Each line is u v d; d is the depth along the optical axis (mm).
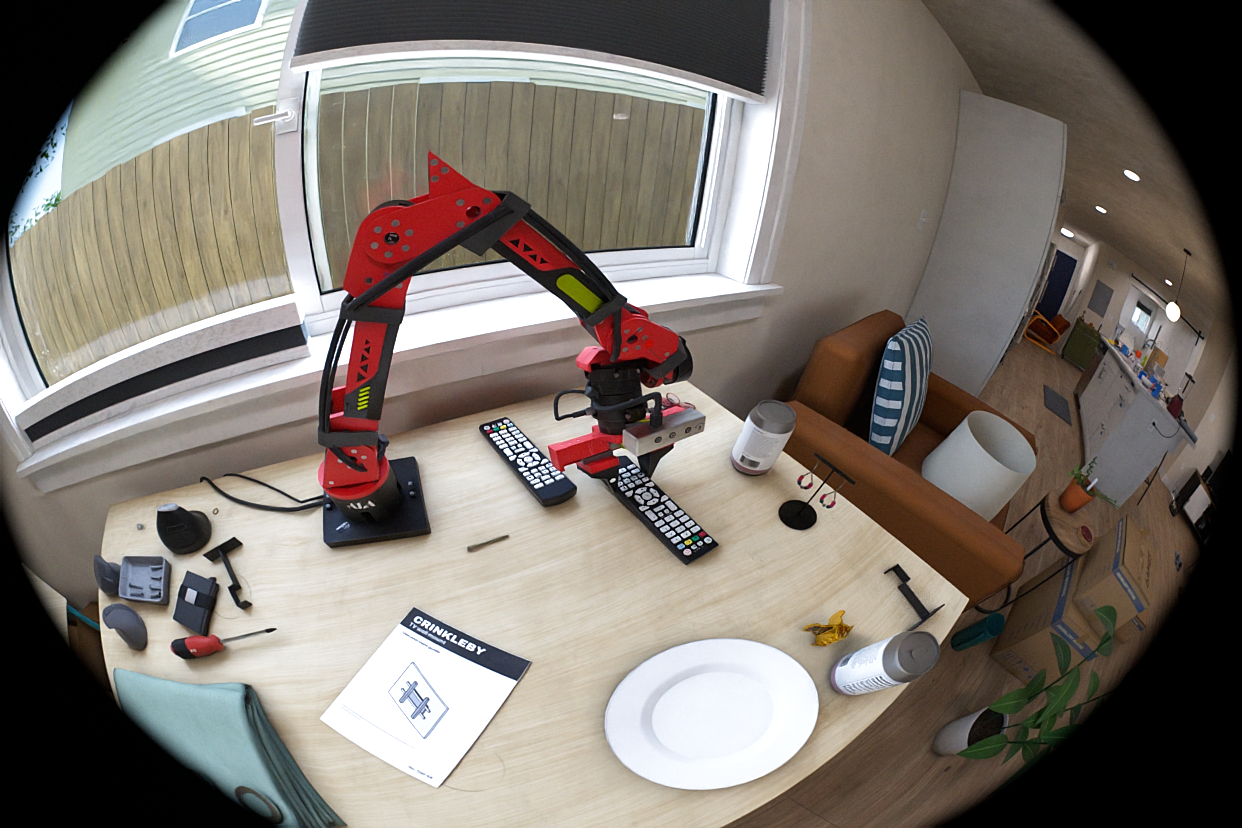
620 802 143
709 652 306
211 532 329
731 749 199
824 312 1202
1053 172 717
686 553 422
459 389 676
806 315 1145
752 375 1177
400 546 403
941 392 1117
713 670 291
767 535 461
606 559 425
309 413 520
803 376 1012
